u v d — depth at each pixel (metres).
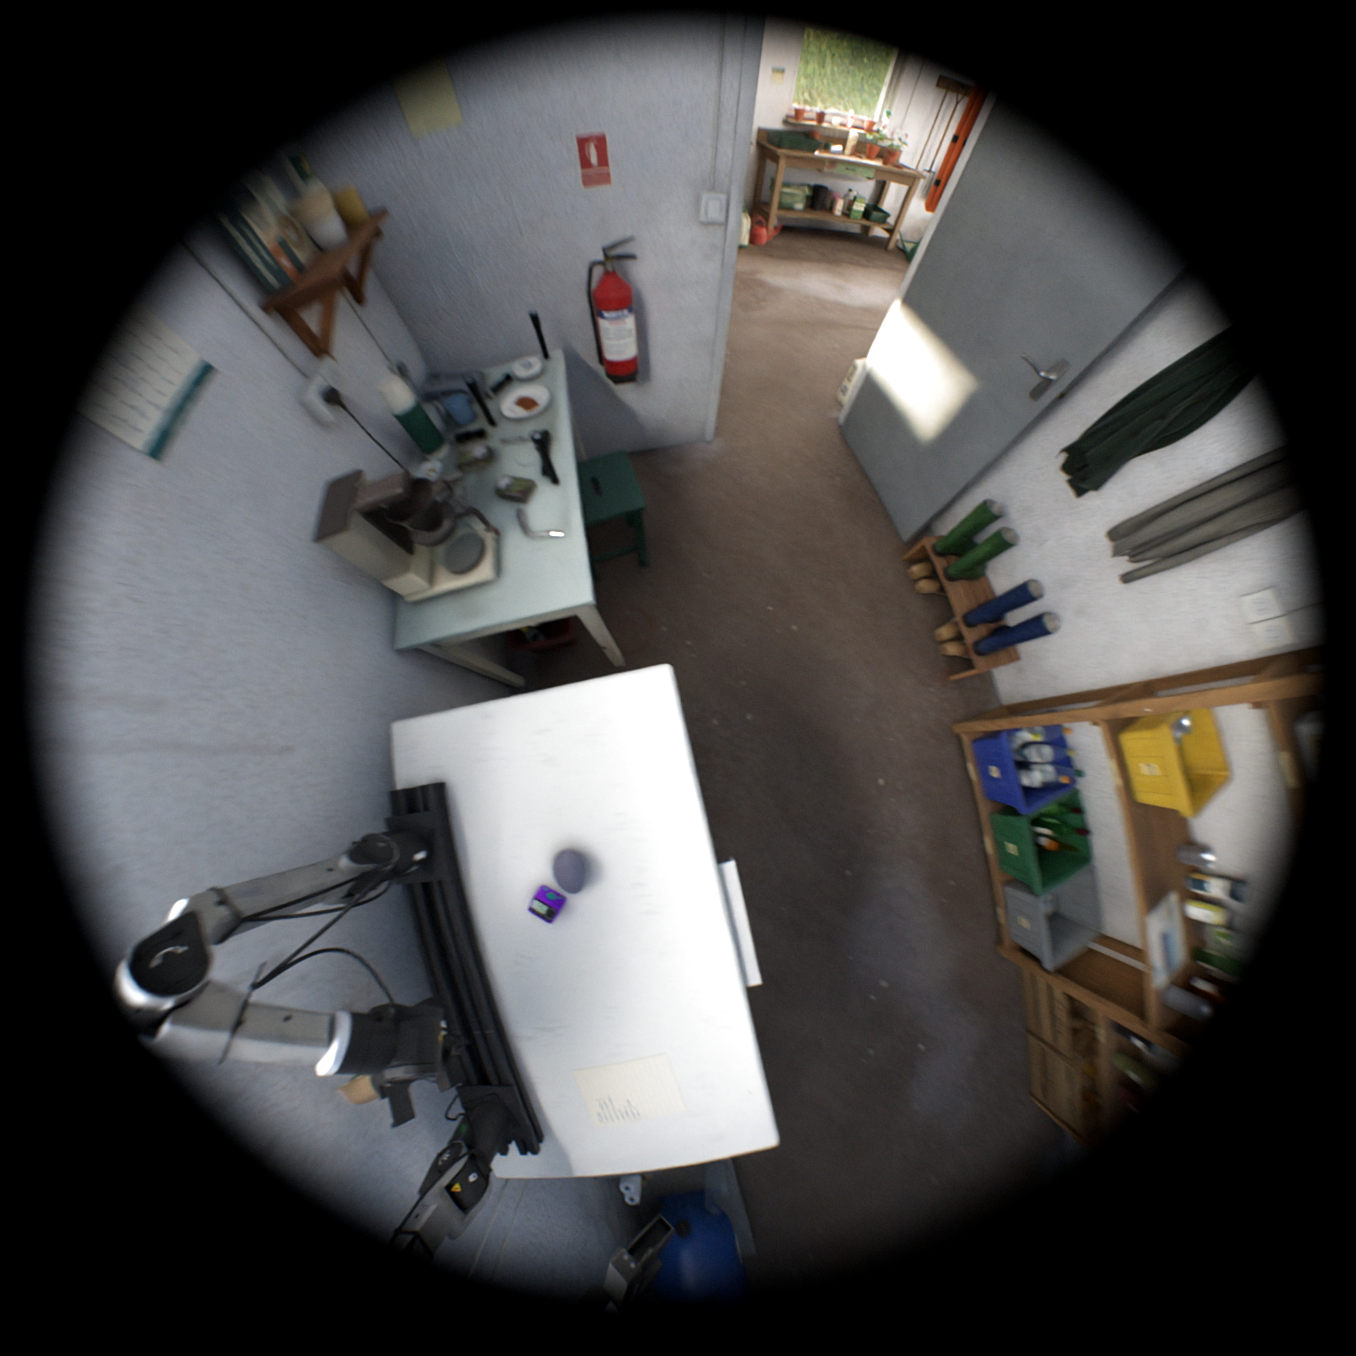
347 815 0.538
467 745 0.612
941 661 1.540
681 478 1.784
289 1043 0.162
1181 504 0.578
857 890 1.288
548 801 0.590
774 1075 1.074
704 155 0.623
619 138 0.558
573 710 0.631
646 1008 0.497
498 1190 0.431
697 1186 0.855
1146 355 0.554
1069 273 0.539
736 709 1.484
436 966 0.471
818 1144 0.963
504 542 0.849
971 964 1.172
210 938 0.181
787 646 1.554
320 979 0.365
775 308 2.300
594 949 0.525
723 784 1.407
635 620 1.580
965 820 1.349
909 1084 1.028
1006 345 0.814
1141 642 0.805
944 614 1.603
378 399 0.776
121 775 0.208
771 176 2.410
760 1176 0.921
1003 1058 1.024
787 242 2.763
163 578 0.280
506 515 0.871
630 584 1.625
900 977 1.177
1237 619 0.518
